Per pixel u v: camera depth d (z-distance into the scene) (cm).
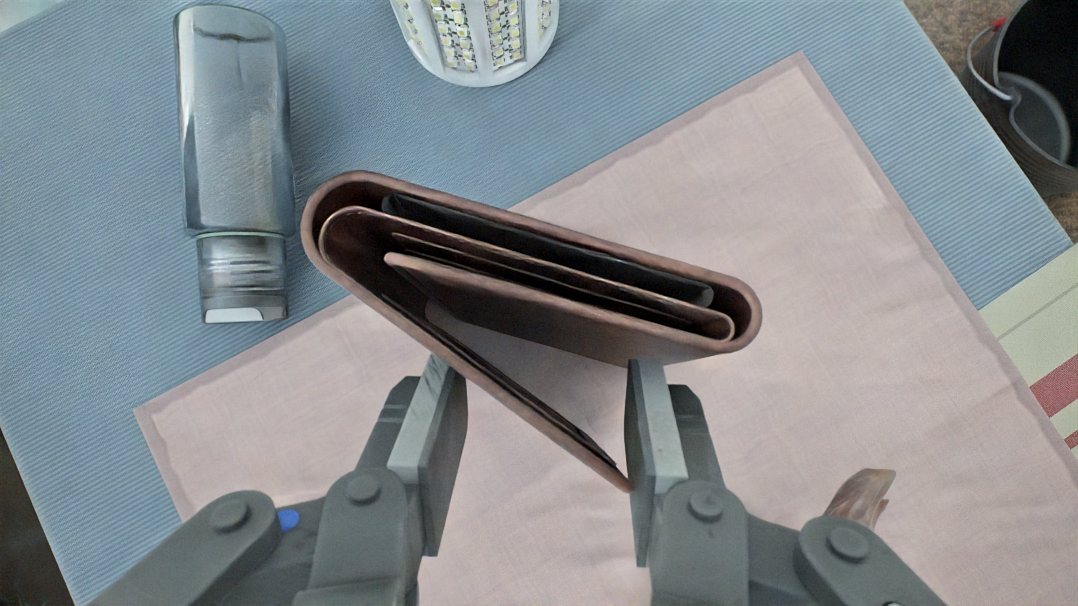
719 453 20.7
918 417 20.7
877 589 7.8
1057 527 20.1
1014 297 21.3
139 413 21.3
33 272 22.2
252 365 21.4
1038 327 21.1
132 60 23.2
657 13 23.1
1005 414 20.6
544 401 21.0
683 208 21.9
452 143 22.5
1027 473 20.4
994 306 21.2
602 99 22.6
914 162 22.1
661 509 9.7
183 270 22.1
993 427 20.6
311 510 9.7
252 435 21.1
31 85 23.2
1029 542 20.1
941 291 21.3
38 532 34.1
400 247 14.5
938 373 20.9
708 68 22.7
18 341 21.8
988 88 91.1
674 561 8.2
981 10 116.6
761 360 21.1
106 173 22.6
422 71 22.9
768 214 21.8
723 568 8.1
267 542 8.8
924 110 22.3
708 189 22.0
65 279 22.1
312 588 7.9
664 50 22.9
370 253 14.2
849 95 22.5
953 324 21.1
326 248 11.7
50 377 21.6
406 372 21.3
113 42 23.3
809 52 22.7
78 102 23.0
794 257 21.6
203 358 21.6
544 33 22.8
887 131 22.2
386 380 21.3
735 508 9.0
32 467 21.2
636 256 11.2
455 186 22.3
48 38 23.4
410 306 18.9
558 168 22.3
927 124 22.3
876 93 22.5
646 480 9.8
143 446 21.2
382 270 15.6
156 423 21.2
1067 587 19.9
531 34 20.6
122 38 23.4
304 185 22.4
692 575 8.0
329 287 21.9
